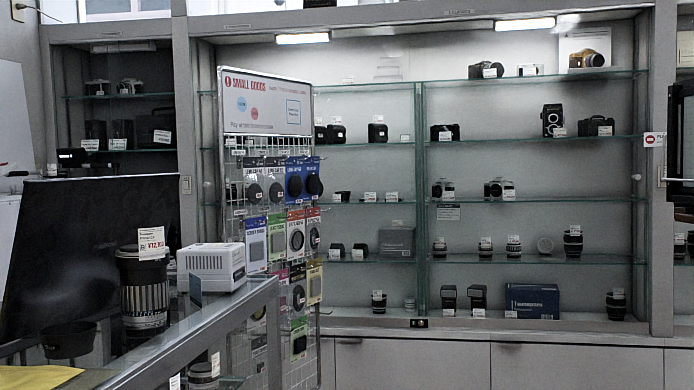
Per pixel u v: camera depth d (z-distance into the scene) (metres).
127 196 1.006
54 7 2.904
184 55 2.696
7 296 0.821
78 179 0.886
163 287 0.939
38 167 2.778
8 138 2.568
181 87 2.709
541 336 2.496
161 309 0.938
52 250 0.876
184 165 2.732
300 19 2.596
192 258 1.220
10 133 2.582
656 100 2.374
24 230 0.816
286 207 1.691
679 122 1.236
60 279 0.909
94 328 0.865
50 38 2.803
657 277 2.417
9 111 2.589
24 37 2.719
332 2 2.611
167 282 0.951
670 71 2.358
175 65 2.706
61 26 2.789
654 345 2.424
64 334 0.895
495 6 2.454
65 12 2.982
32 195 0.812
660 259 2.411
